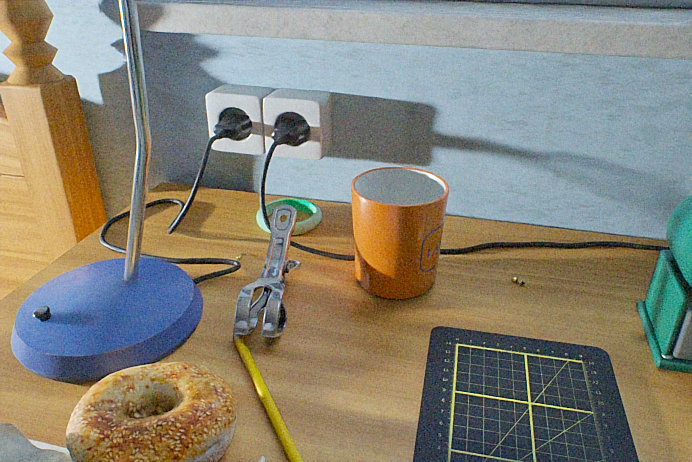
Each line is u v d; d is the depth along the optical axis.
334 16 0.559
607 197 0.599
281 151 0.621
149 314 0.426
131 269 0.448
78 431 0.317
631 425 0.367
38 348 0.398
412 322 0.460
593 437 0.355
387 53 0.587
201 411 0.333
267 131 0.614
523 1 0.616
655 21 0.504
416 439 0.352
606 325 0.459
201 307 0.463
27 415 0.371
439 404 0.378
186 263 0.537
